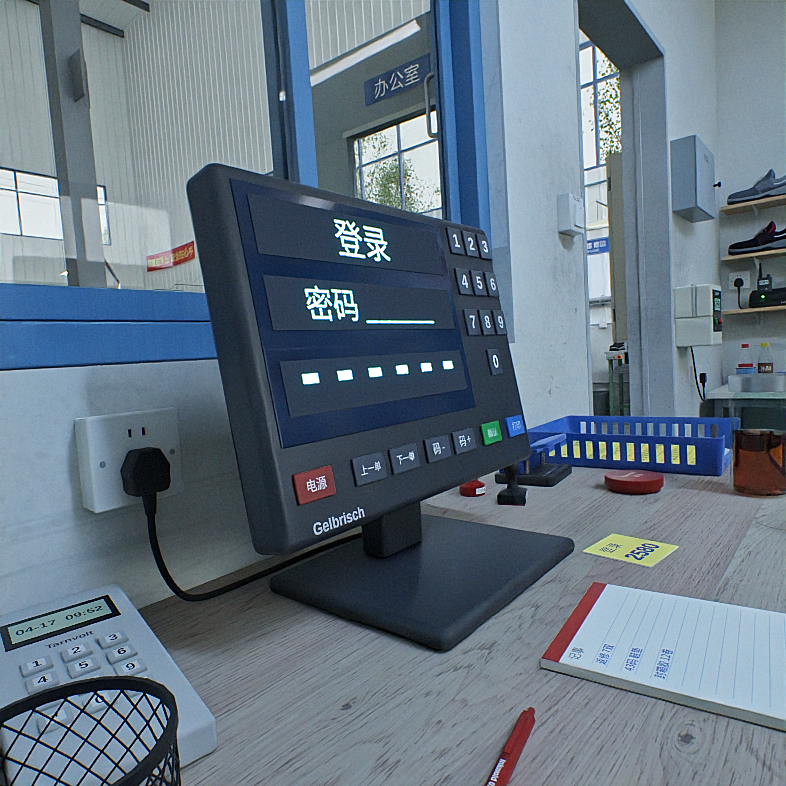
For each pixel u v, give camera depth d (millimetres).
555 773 306
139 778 188
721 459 911
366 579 543
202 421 610
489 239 1165
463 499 879
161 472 519
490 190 1166
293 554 679
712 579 535
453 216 1139
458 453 599
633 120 2148
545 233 1279
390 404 533
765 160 2731
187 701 351
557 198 1327
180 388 590
